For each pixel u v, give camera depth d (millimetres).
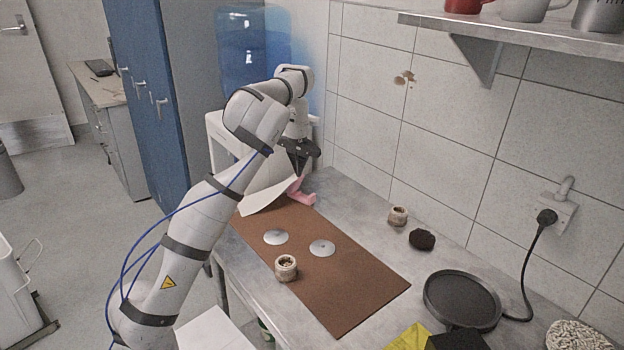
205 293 1888
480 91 881
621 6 522
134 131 2255
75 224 2341
